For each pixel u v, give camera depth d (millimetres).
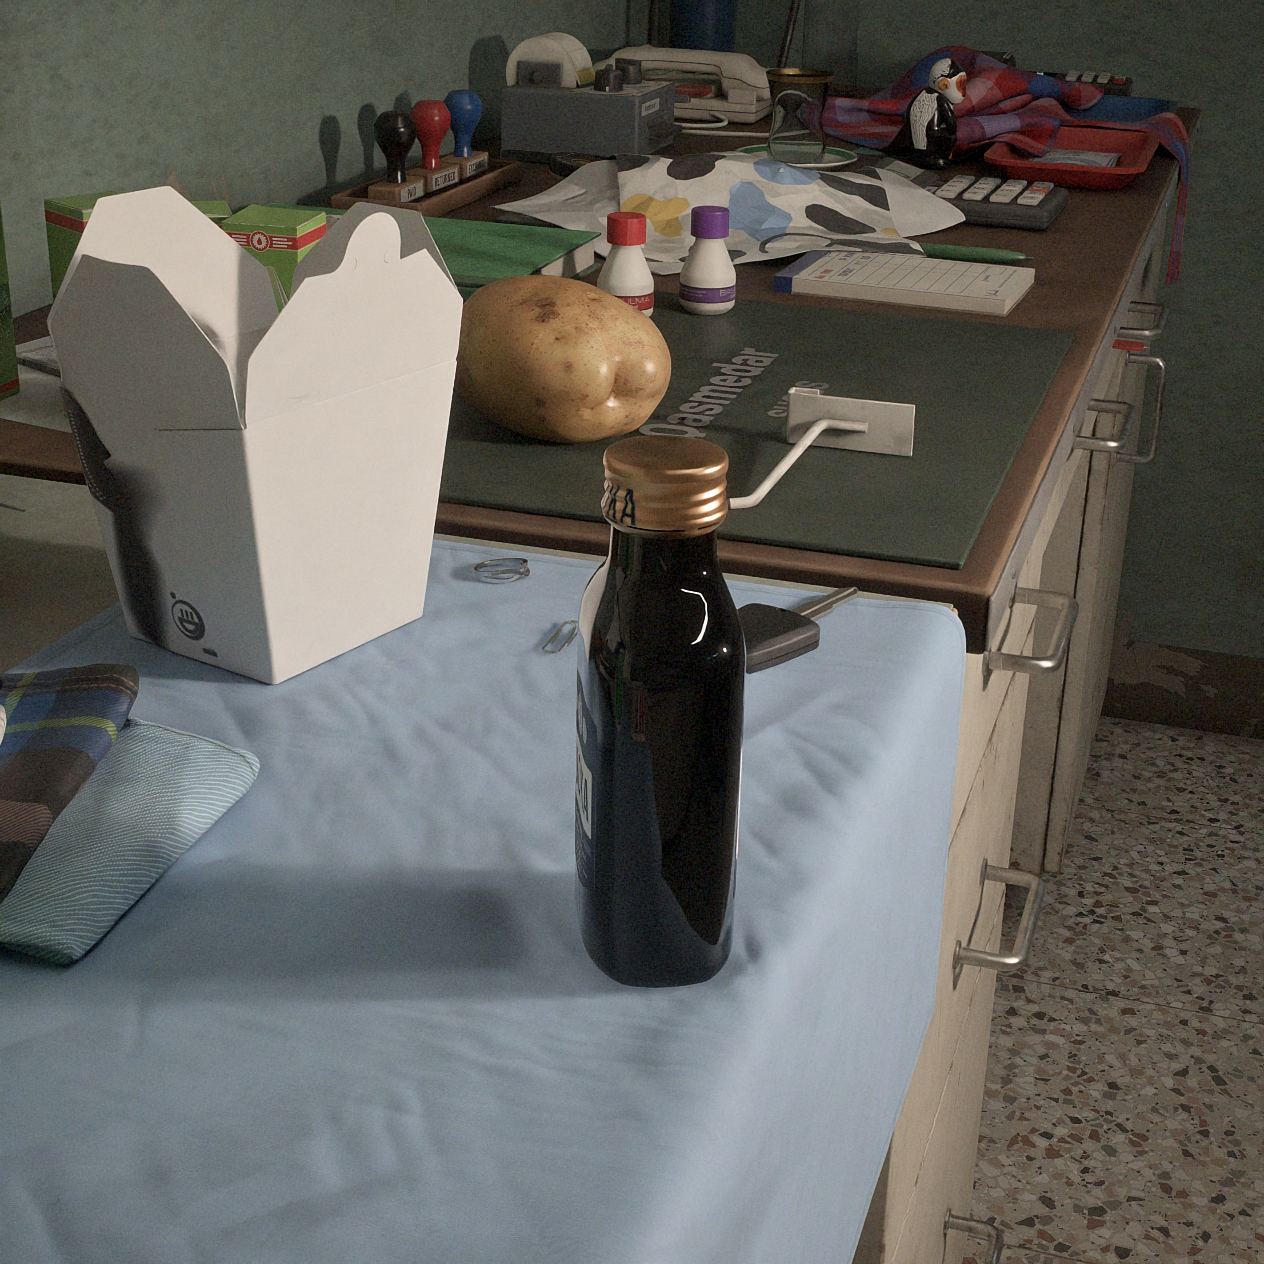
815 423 938
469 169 1581
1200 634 2452
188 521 674
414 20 1648
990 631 800
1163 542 2424
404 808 610
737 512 863
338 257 749
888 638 740
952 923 1038
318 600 696
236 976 521
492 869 576
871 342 1145
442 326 706
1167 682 2488
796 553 829
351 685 693
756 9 2340
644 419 941
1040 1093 1781
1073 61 2251
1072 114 2037
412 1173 448
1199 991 1942
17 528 835
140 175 1283
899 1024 734
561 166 1499
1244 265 2275
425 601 766
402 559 730
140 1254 421
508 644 730
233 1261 420
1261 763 2415
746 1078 488
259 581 668
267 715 669
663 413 1001
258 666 690
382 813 606
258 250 902
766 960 529
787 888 565
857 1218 690
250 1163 450
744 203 1412
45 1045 490
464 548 823
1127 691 2509
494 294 940
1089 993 1934
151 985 516
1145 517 2419
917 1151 1031
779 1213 549
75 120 1205
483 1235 429
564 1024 504
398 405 700
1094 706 2170
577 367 910
